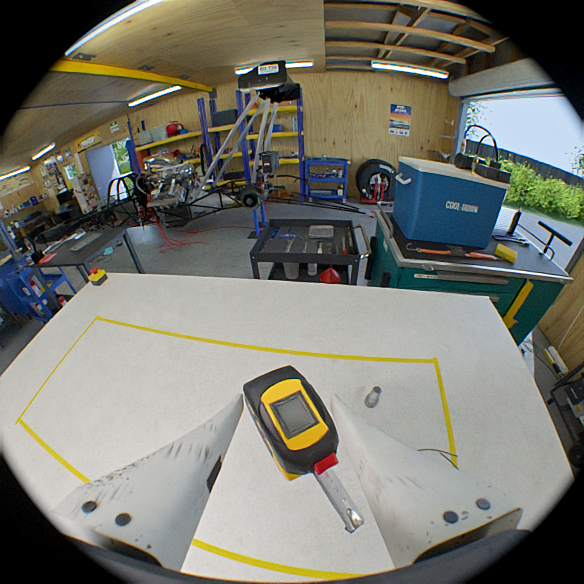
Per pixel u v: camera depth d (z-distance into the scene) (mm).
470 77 1841
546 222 4369
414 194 881
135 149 3735
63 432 368
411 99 3100
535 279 792
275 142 4056
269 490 336
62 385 475
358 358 567
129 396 479
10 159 2529
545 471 255
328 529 275
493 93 1777
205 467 68
